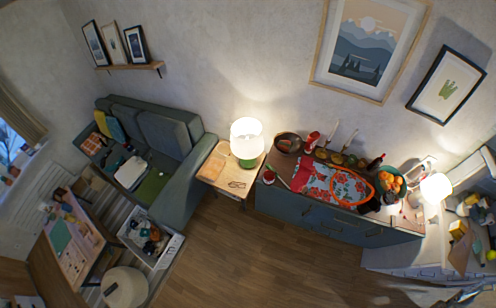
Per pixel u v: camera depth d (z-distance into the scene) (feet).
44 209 3.143
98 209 5.062
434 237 1.610
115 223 4.745
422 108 1.564
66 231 3.079
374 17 1.184
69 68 4.148
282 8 1.655
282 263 3.944
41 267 3.086
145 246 3.749
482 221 1.128
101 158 5.029
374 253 3.214
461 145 1.415
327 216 2.788
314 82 2.260
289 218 3.845
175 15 2.262
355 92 2.050
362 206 2.229
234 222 4.812
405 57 1.290
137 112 4.284
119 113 4.504
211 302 3.342
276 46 2.136
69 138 5.078
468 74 0.808
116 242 3.958
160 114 4.392
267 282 3.645
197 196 4.607
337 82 2.088
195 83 3.506
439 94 1.265
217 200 5.305
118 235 3.843
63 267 2.386
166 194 3.512
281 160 3.160
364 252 3.679
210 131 4.865
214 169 3.893
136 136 4.949
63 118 4.596
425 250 1.686
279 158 3.192
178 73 3.460
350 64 1.787
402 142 2.184
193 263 4.048
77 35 3.648
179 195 3.687
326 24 1.547
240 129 3.596
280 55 2.225
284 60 2.262
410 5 0.838
